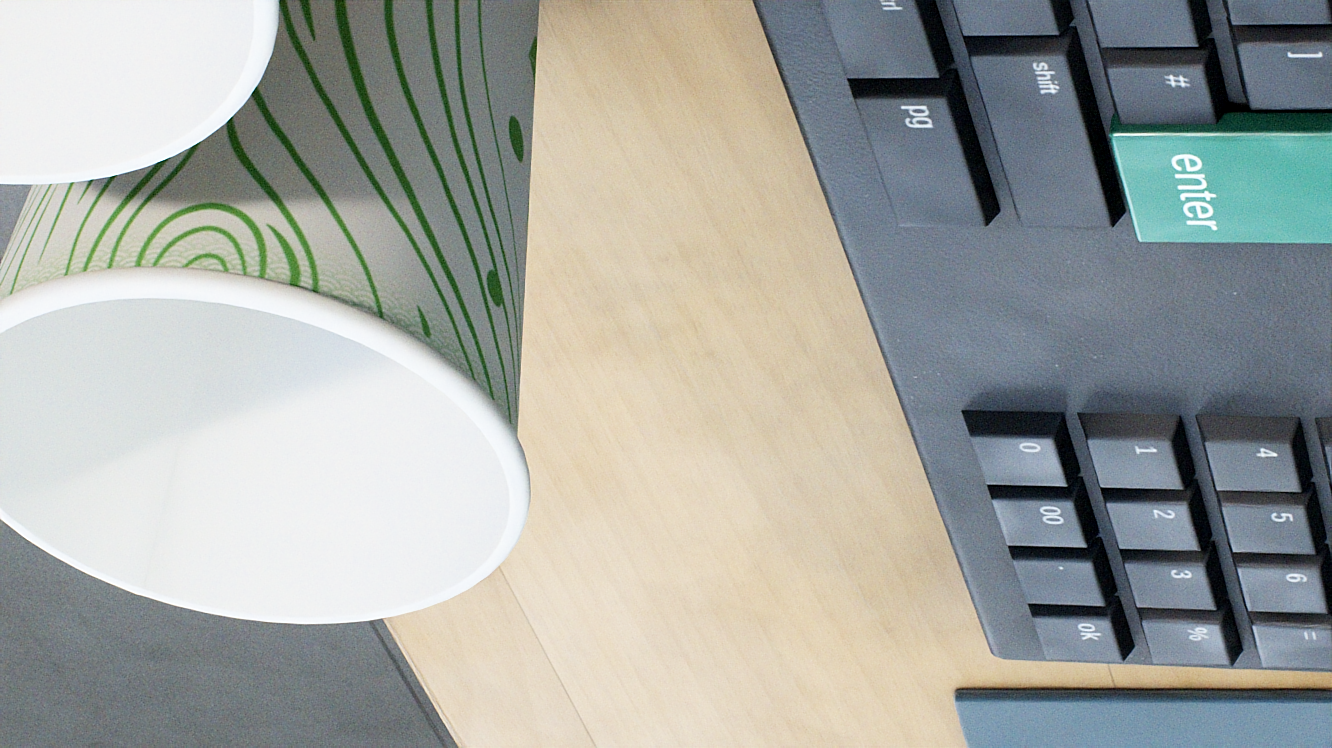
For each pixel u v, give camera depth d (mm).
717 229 644
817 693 765
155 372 556
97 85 469
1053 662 744
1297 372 624
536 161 635
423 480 546
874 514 709
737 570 731
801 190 632
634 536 726
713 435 694
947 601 731
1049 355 634
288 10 515
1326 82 556
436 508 541
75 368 546
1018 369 639
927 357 641
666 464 704
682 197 638
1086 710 751
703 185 635
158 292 482
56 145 467
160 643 2308
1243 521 655
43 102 470
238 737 2392
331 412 559
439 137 513
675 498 713
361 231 495
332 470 554
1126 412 643
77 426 544
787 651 753
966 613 733
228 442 556
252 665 2316
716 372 678
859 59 573
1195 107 566
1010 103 574
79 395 546
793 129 620
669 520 720
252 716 2368
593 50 610
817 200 634
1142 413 642
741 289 657
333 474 554
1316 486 650
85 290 485
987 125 587
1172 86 563
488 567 526
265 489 554
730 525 718
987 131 588
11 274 502
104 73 469
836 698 765
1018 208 595
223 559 548
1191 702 744
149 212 493
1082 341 629
